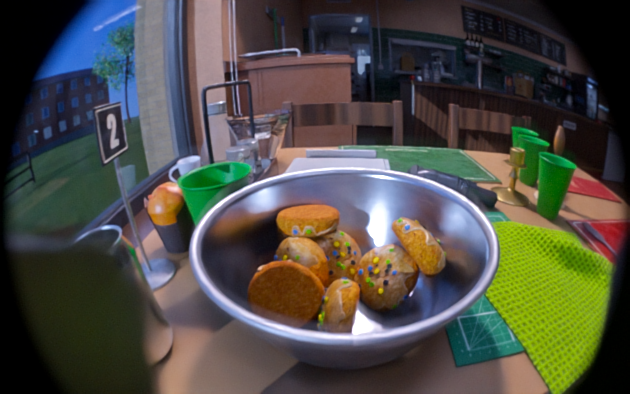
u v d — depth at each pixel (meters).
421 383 0.181
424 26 3.993
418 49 4.458
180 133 1.160
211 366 0.203
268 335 0.156
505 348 0.188
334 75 1.169
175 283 0.299
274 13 1.746
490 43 3.936
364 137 4.235
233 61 1.156
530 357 0.170
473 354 0.192
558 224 0.363
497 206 0.434
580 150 2.525
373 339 0.120
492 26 3.715
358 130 4.738
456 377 0.179
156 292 0.283
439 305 0.230
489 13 3.584
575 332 0.170
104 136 0.212
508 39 3.775
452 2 3.654
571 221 0.358
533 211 0.410
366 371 0.198
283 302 0.223
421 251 0.226
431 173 0.435
